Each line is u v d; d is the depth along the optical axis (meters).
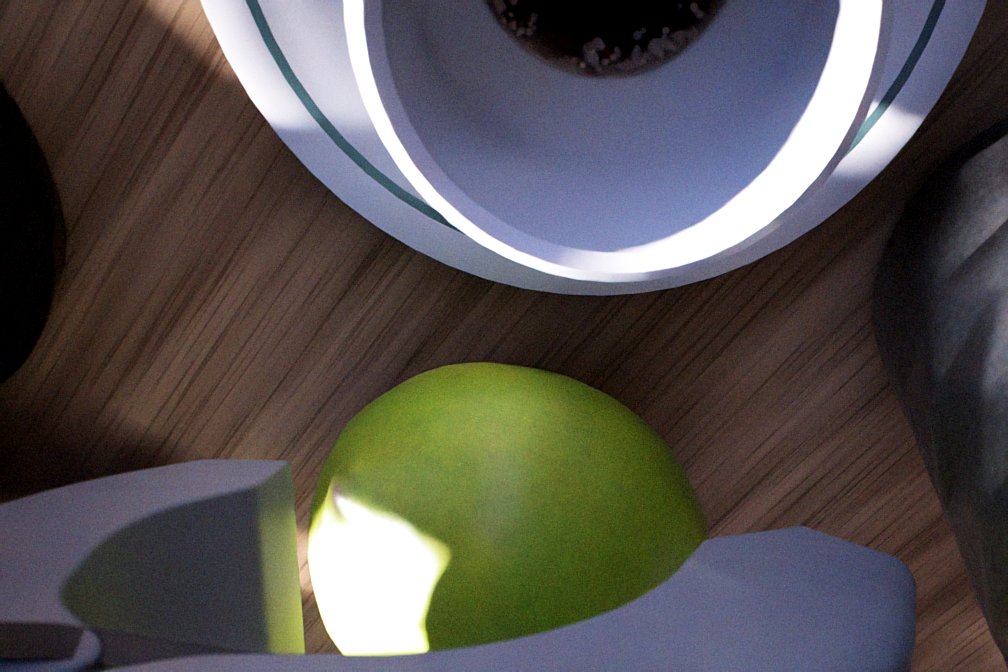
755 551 0.147
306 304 0.230
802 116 0.161
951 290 0.200
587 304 0.234
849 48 0.149
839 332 0.242
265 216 0.218
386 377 0.241
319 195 0.216
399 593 0.201
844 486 0.267
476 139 0.168
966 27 0.193
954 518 0.193
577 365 0.242
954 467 0.194
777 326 0.240
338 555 0.208
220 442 0.248
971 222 0.203
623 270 0.163
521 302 0.232
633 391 0.247
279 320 0.231
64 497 0.141
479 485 0.196
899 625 0.130
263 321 0.231
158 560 0.139
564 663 0.108
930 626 0.297
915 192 0.224
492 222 0.158
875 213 0.226
